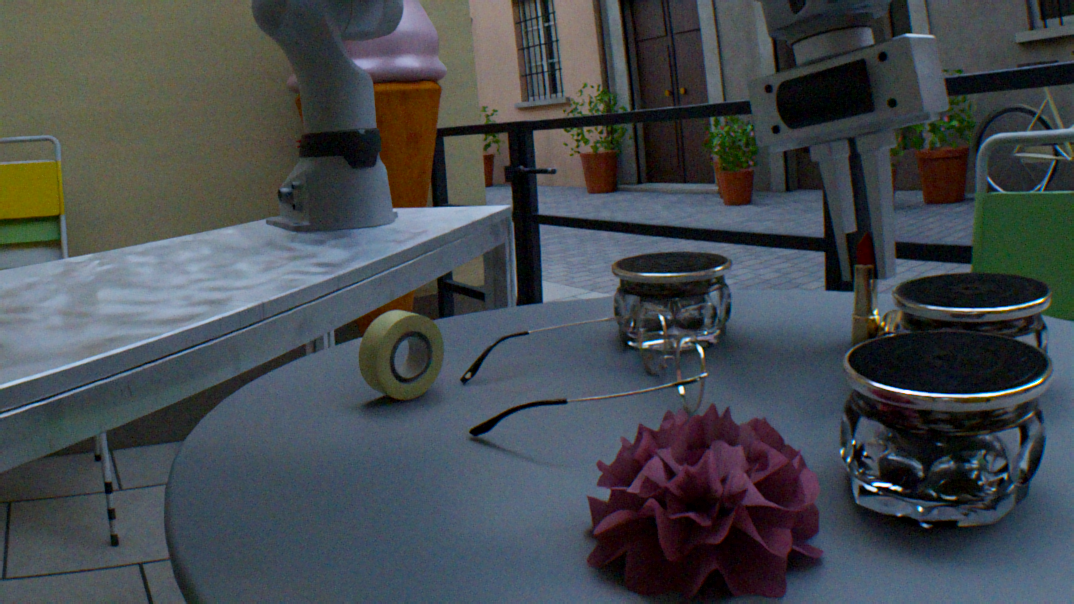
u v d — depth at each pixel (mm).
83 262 892
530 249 1906
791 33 427
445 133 2332
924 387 200
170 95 2287
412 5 2031
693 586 198
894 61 357
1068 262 565
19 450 409
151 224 2236
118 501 1777
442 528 279
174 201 2259
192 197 2273
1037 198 618
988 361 201
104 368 467
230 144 2317
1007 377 183
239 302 608
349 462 359
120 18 2271
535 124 1878
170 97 2286
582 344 507
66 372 442
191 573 262
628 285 488
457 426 390
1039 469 190
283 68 2382
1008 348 205
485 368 486
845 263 399
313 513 307
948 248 819
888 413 211
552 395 415
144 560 1473
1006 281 279
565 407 393
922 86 342
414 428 395
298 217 1118
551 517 273
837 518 215
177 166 2271
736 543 211
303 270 739
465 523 281
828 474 248
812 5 368
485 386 450
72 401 445
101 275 788
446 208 1198
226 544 284
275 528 296
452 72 2529
